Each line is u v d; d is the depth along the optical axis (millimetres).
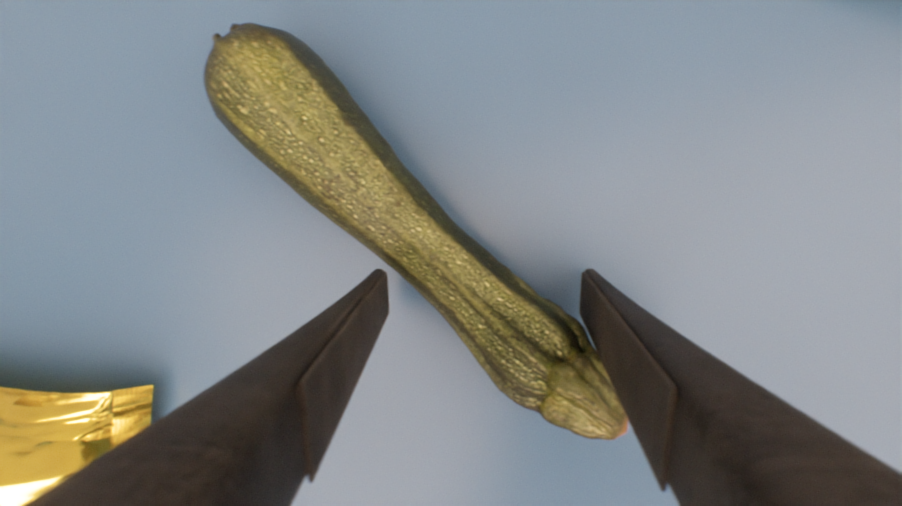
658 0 161
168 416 76
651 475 171
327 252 187
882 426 158
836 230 156
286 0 183
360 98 181
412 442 186
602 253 169
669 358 94
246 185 191
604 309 131
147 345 204
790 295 160
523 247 174
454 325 158
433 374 183
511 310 149
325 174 150
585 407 136
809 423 72
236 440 71
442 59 175
